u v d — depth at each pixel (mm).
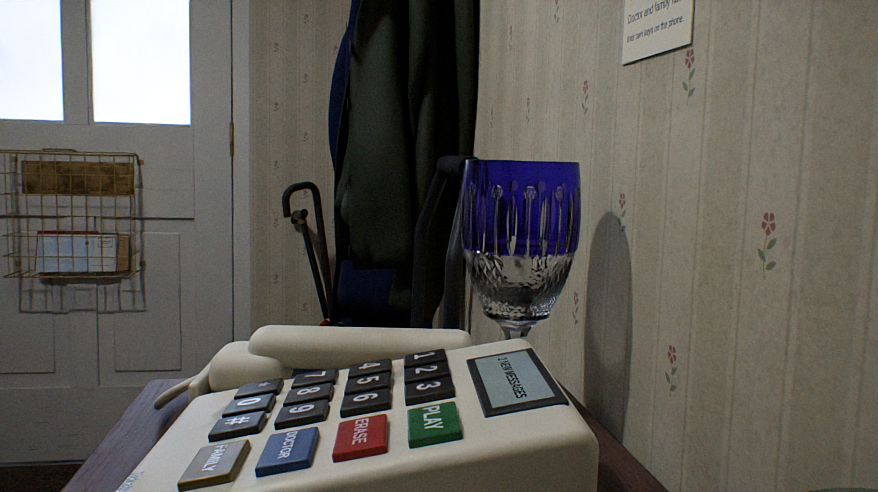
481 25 1011
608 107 544
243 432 337
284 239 2237
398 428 314
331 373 402
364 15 1049
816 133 310
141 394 539
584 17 597
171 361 2234
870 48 279
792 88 327
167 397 449
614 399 527
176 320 2223
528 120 765
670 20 441
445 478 280
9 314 2148
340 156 1167
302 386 391
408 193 1034
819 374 307
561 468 282
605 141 549
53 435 2200
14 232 2081
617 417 522
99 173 2019
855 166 287
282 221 2230
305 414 341
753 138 356
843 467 292
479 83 1021
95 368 2197
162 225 2192
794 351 324
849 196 290
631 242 500
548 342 688
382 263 1045
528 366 364
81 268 2117
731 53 377
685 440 422
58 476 2130
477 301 1021
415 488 280
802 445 318
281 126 2199
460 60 1026
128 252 2160
